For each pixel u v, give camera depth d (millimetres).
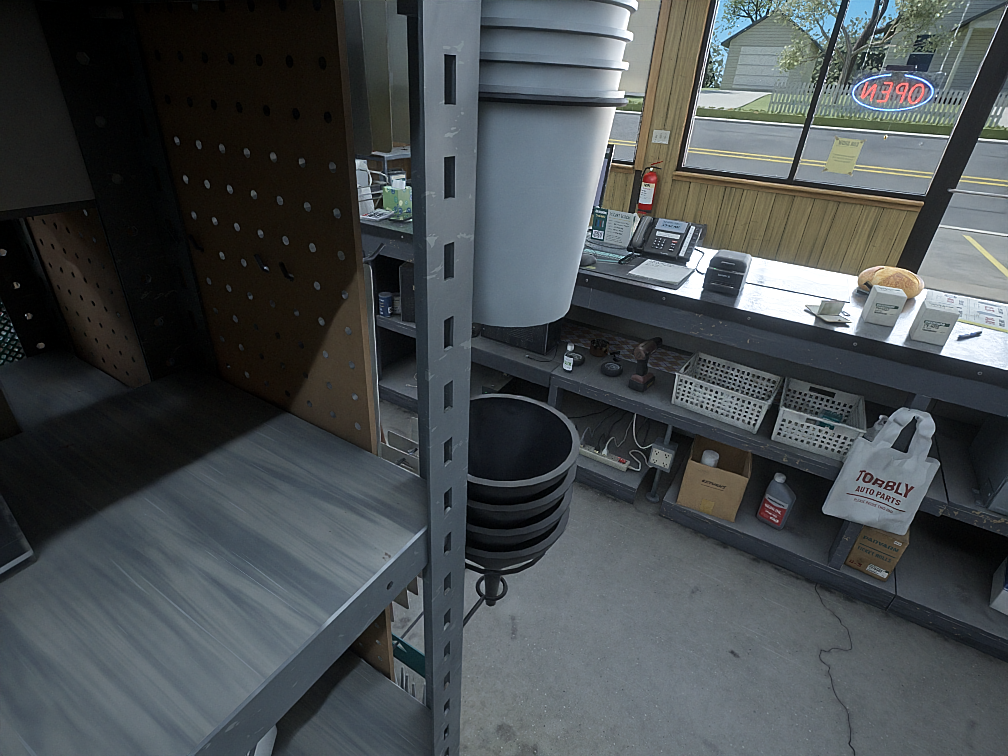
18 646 244
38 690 228
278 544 303
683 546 2171
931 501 1743
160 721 219
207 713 223
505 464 465
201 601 269
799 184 4832
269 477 353
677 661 1734
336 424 399
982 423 2134
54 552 291
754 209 5056
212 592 274
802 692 1664
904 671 1742
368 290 387
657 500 2391
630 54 5131
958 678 1730
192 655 244
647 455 2540
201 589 275
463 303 275
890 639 1843
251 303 396
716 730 1552
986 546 2124
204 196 374
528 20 231
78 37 344
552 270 305
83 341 613
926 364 1570
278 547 302
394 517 326
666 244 2261
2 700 223
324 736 471
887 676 1724
